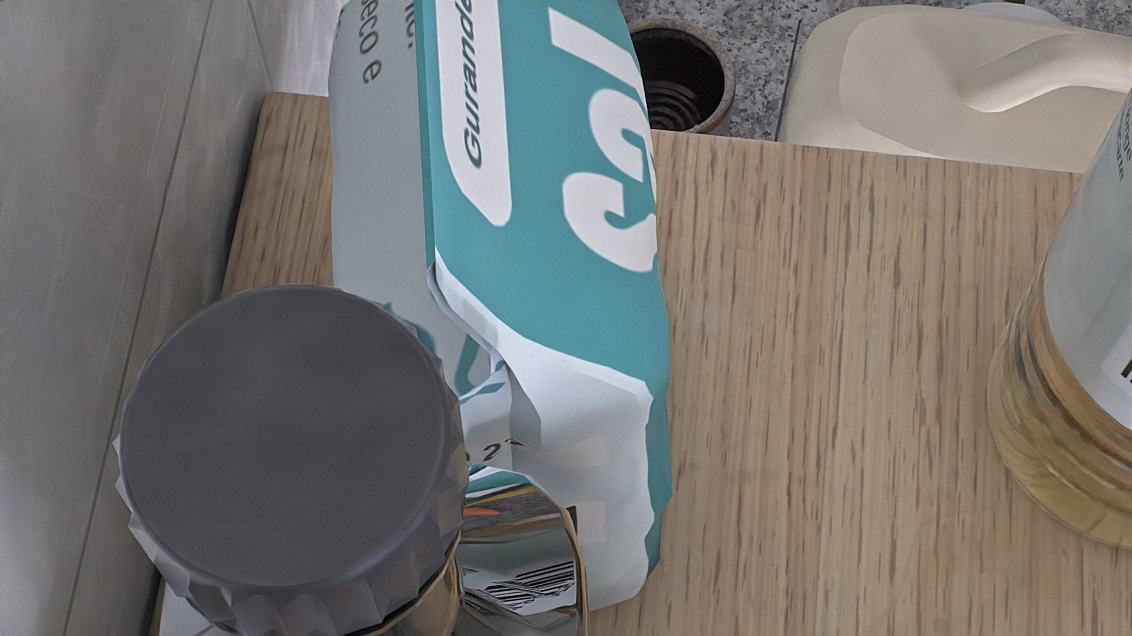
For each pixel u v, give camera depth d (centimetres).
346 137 35.3
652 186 35.6
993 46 81.9
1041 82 77.6
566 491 36.5
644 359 33.2
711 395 46.9
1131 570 44.9
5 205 32.3
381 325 17.5
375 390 17.2
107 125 37.7
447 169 29.1
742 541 45.2
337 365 17.3
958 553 45.1
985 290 48.1
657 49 111.8
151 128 40.9
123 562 42.4
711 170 49.6
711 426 46.5
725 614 44.5
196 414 17.1
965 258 48.5
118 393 40.5
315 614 17.2
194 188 45.2
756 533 45.3
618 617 44.4
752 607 44.5
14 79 32.0
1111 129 36.6
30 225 33.7
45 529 36.4
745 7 118.8
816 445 46.3
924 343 47.5
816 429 46.5
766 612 44.5
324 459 16.9
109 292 39.0
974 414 46.6
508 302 30.4
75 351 37.1
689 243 48.7
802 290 48.1
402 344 17.4
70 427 37.3
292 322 17.5
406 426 17.1
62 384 36.5
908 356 47.3
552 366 31.4
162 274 43.1
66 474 37.4
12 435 33.9
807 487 45.8
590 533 38.9
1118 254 35.8
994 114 80.5
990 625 44.4
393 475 16.8
